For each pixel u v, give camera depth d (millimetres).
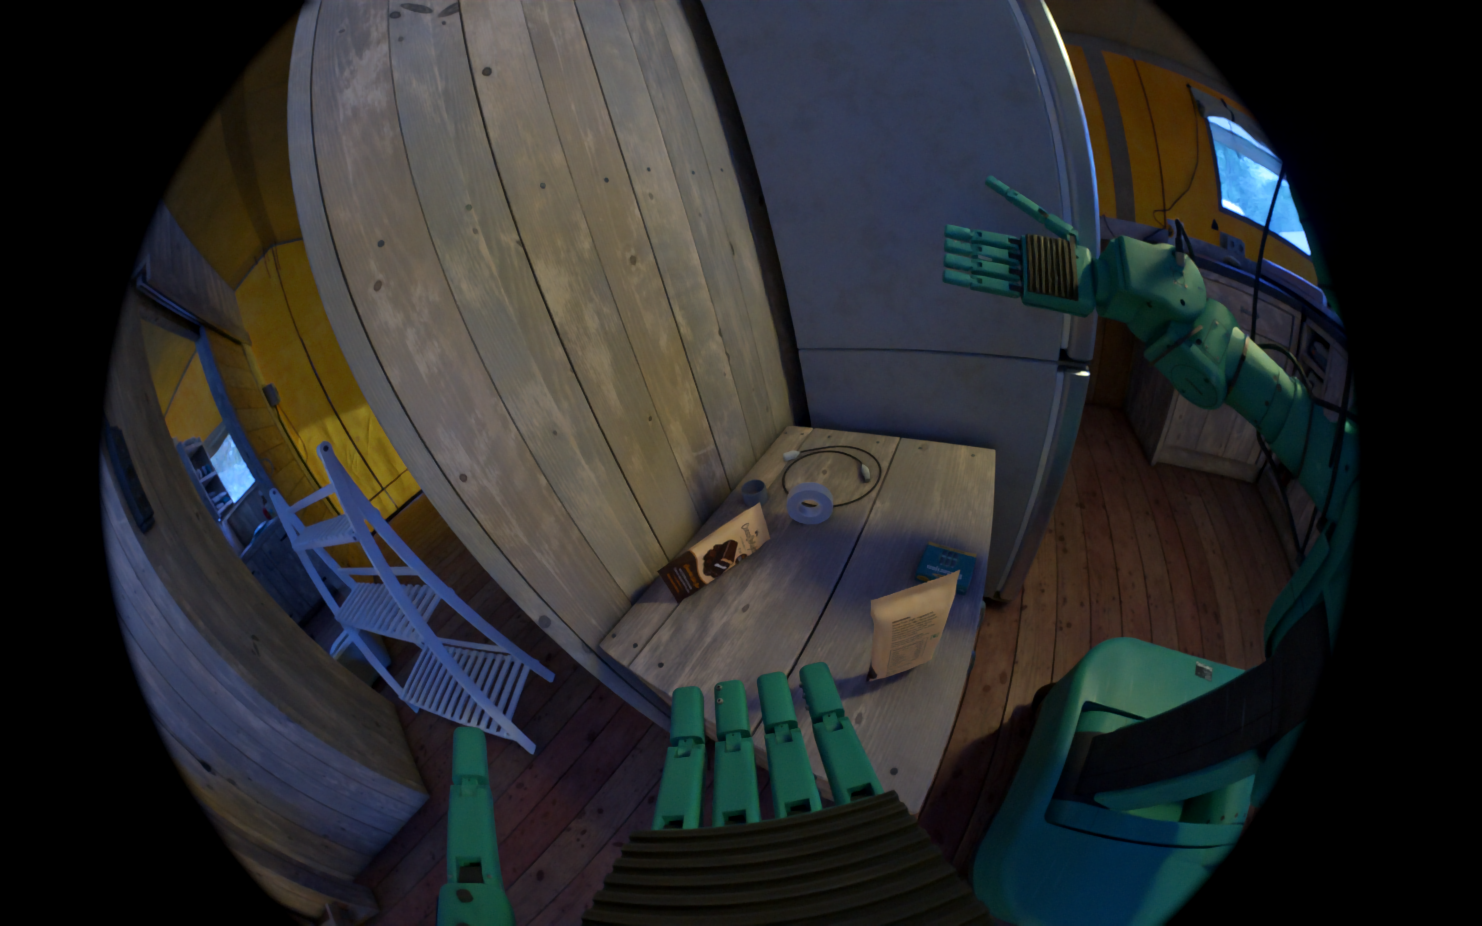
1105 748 237
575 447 427
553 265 357
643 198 432
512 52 205
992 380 556
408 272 232
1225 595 409
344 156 129
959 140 347
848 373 724
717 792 94
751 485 673
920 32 244
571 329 395
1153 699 248
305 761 320
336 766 404
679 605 511
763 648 424
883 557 486
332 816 308
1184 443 782
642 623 498
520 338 346
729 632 455
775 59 381
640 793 691
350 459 2159
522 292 335
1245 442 510
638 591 545
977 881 235
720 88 487
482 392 323
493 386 332
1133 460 1017
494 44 181
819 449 740
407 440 264
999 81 242
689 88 433
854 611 431
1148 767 141
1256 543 388
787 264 648
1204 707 110
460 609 763
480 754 95
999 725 598
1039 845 194
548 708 936
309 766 325
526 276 334
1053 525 977
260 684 294
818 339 715
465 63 172
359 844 336
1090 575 779
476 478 330
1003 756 533
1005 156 323
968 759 566
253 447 806
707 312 583
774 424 813
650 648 460
